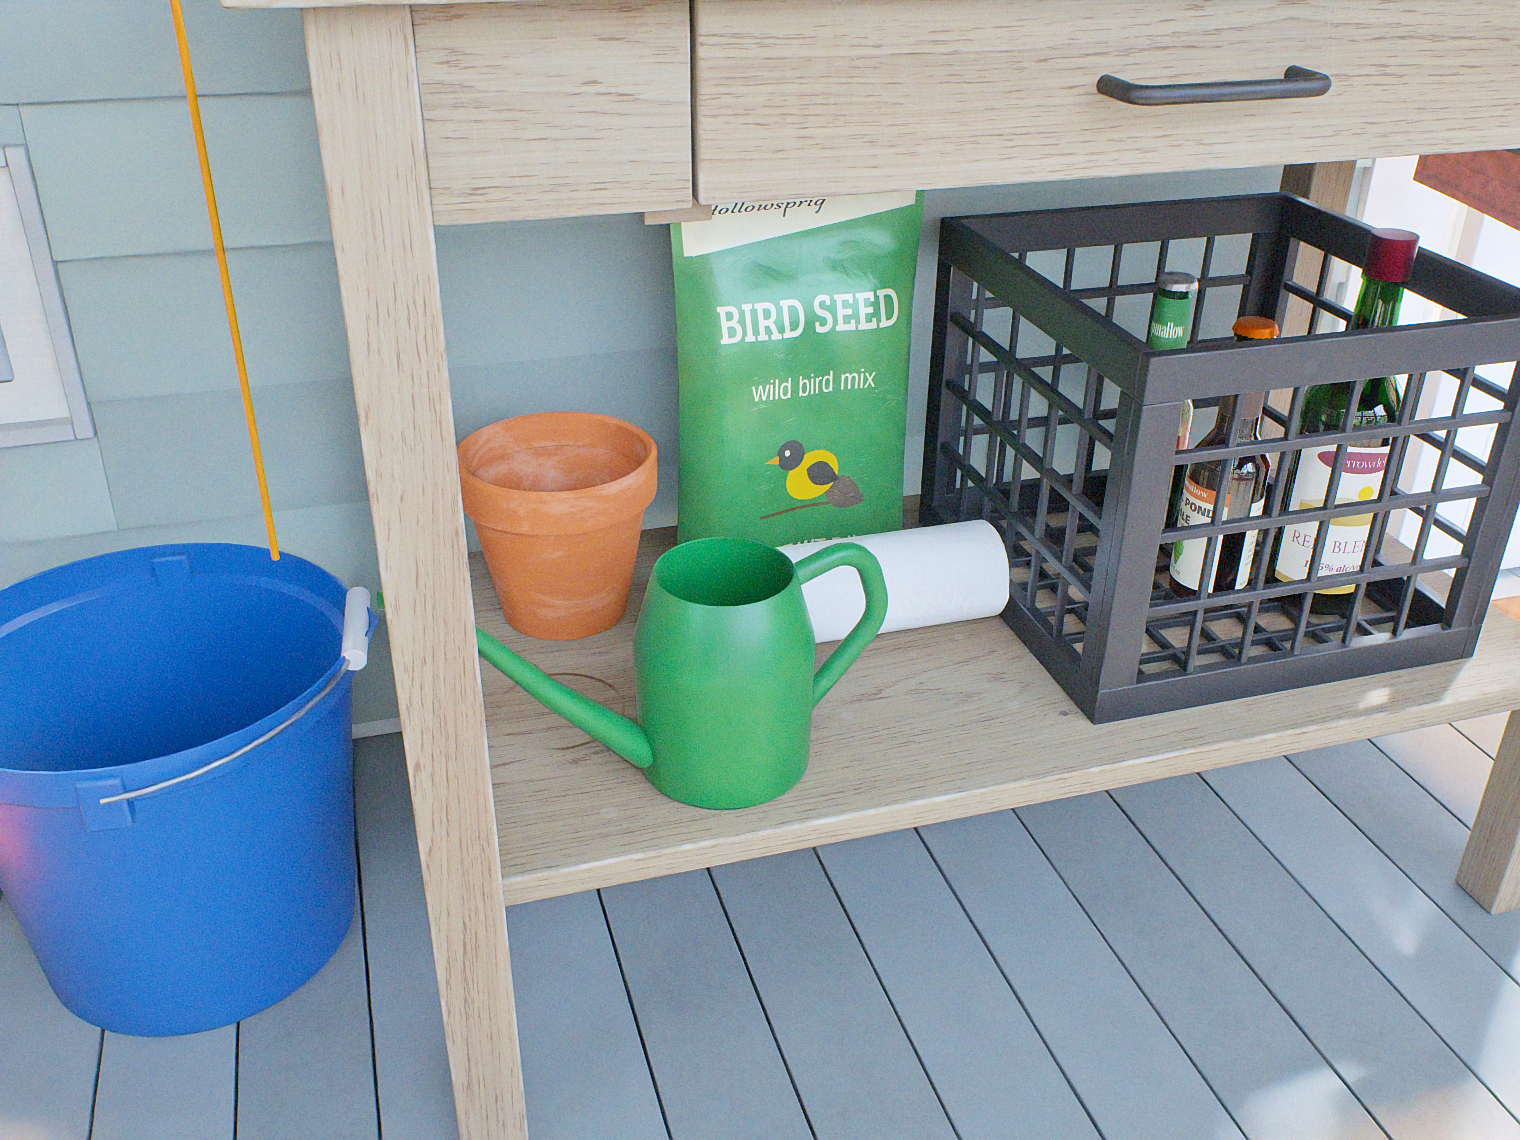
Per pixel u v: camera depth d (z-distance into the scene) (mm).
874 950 1119
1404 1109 990
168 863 938
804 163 689
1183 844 1233
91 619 1114
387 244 643
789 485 1166
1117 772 978
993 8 679
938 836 1239
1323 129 765
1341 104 760
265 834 974
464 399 1217
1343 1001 1076
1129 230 1193
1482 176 1165
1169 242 1345
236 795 939
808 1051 1029
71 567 1099
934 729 1008
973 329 1125
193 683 1169
